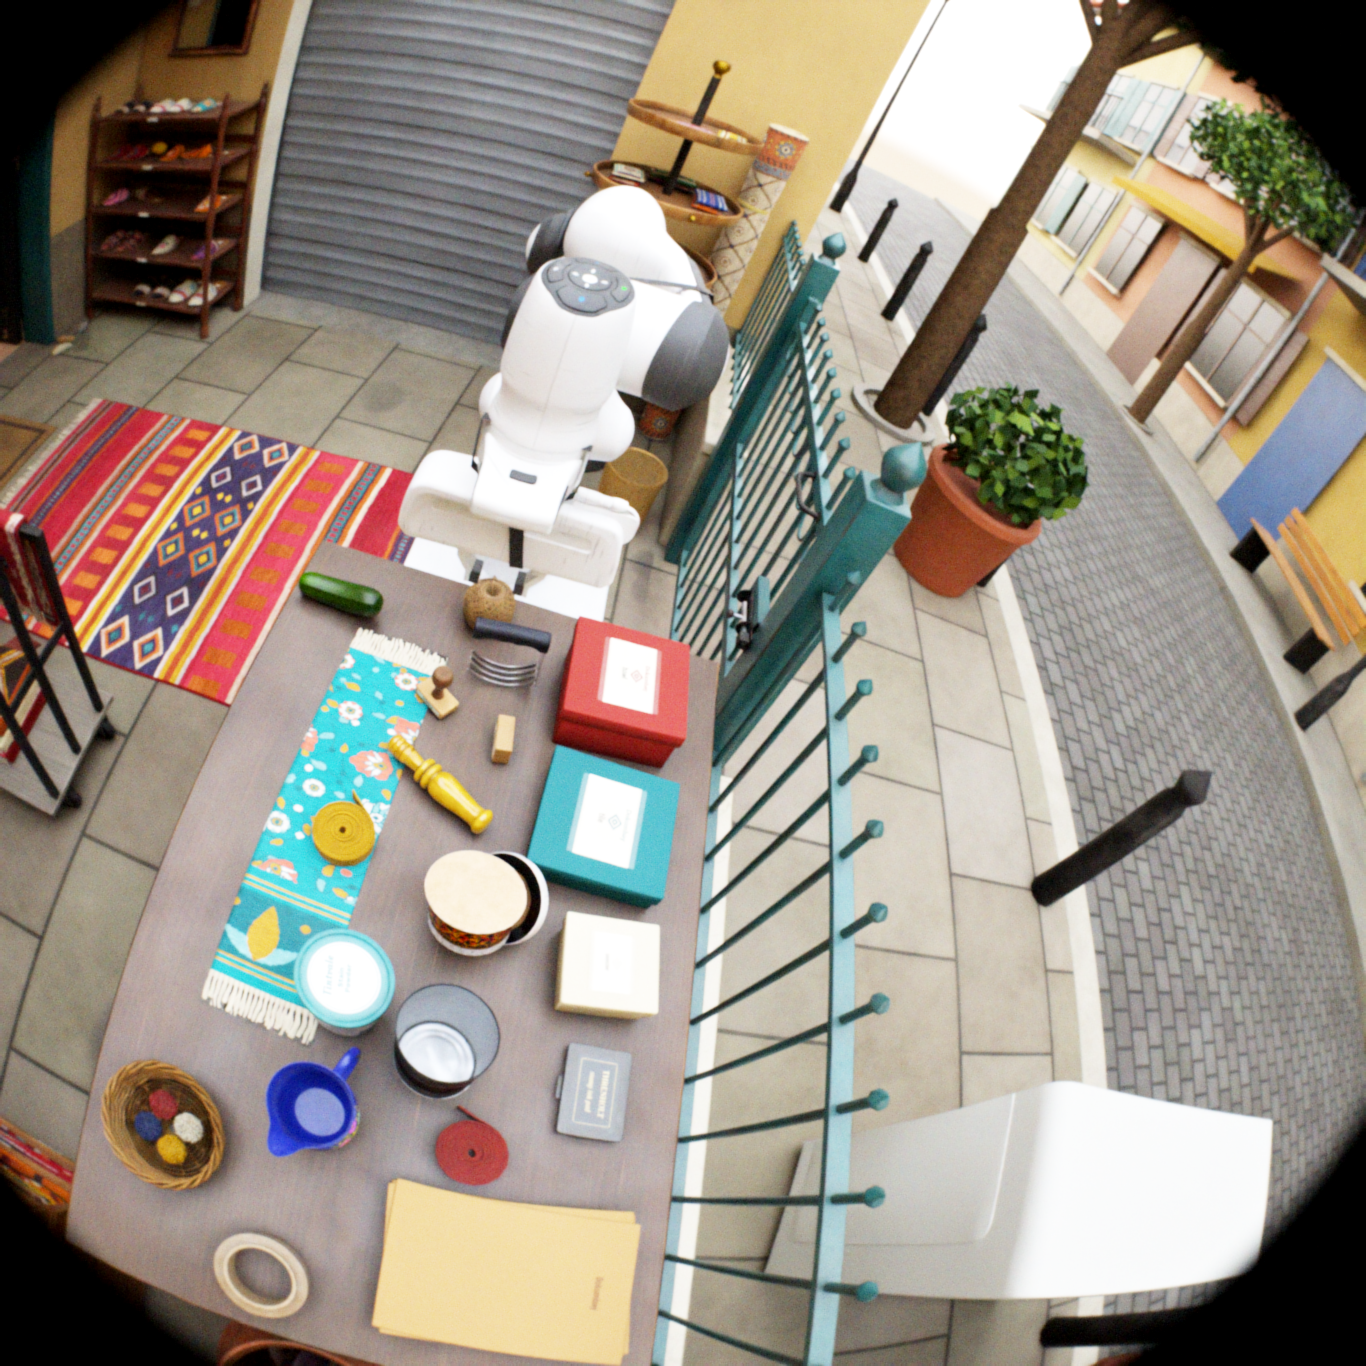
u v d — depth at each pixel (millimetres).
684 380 578
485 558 1373
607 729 1069
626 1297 624
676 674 1145
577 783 1020
